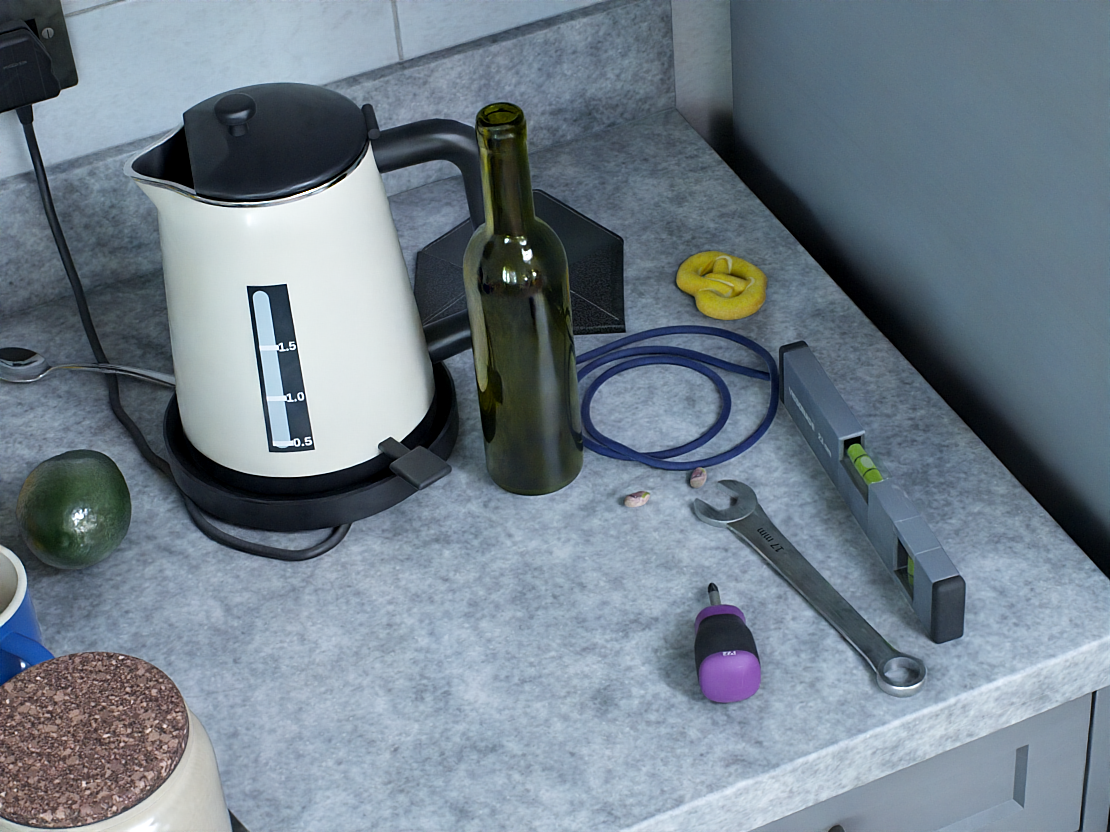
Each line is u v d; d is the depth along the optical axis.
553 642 1.371
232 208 1.347
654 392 1.531
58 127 1.589
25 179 1.594
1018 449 1.509
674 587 1.397
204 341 1.407
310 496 1.451
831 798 1.351
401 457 1.432
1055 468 1.471
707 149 1.731
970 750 1.380
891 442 1.479
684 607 1.385
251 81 1.629
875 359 1.540
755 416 1.507
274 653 1.381
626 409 1.521
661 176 1.710
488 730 1.324
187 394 1.448
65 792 1.147
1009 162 1.403
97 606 1.420
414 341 1.453
